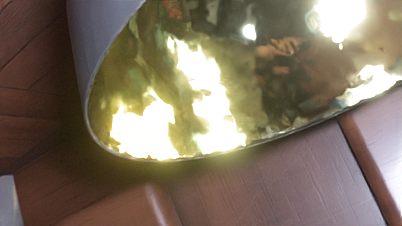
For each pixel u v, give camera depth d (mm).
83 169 316
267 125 195
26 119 275
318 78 202
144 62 173
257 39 202
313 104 200
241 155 280
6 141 290
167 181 294
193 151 176
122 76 161
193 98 185
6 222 54
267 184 272
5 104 251
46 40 216
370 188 252
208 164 286
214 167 285
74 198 315
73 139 322
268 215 269
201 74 191
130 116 157
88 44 96
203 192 285
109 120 143
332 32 203
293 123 198
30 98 256
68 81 256
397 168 229
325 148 264
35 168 330
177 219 277
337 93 200
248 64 200
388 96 236
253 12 201
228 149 186
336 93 200
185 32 188
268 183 272
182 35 188
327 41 203
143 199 275
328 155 263
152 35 178
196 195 286
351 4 200
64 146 324
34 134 297
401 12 192
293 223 264
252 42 201
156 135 166
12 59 218
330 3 202
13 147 301
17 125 277
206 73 192
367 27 199
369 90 198
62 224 292
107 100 146
